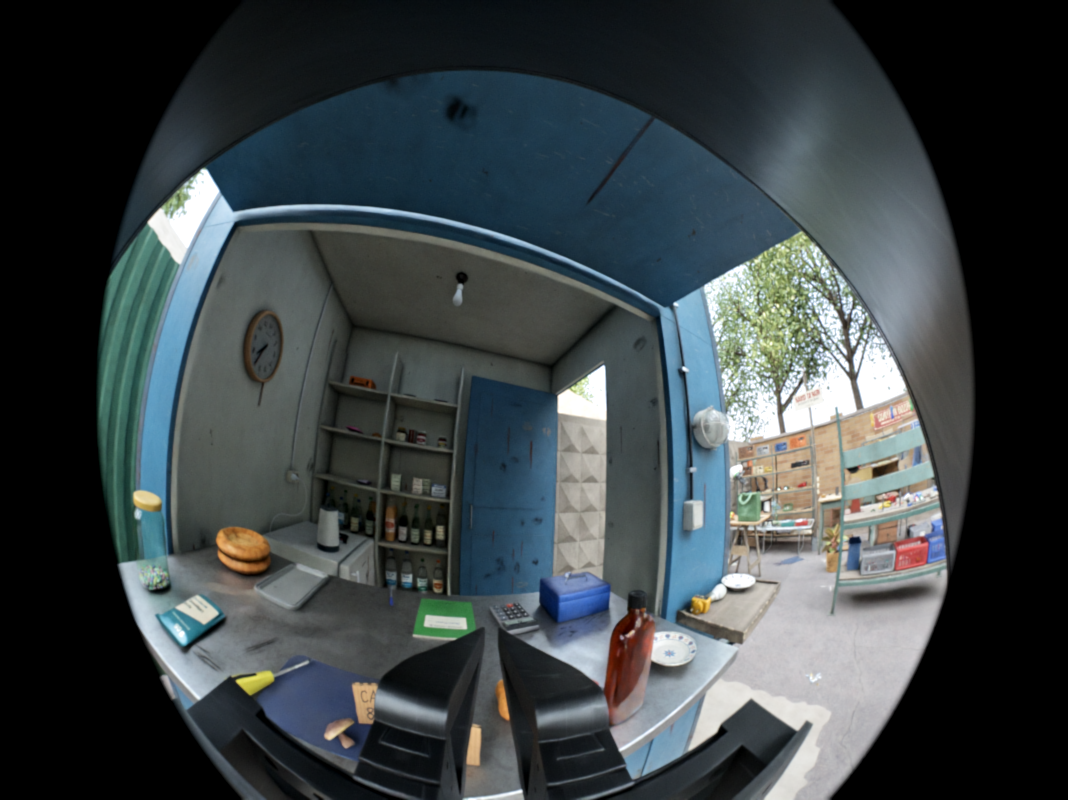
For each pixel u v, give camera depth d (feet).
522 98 0.866
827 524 8.101
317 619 1.075
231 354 1.597
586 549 8.980
